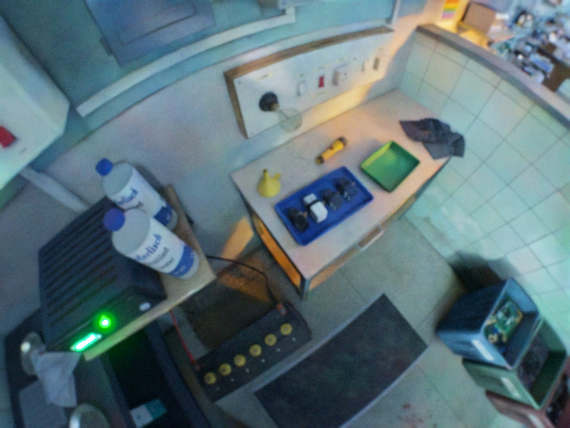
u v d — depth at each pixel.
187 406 0.742
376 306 1.236
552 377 0.550
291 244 0.608
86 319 0.305
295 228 0.628
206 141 0.579
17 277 0.399
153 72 0.334
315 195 0.675
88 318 0.306
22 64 0.154
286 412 0.981
